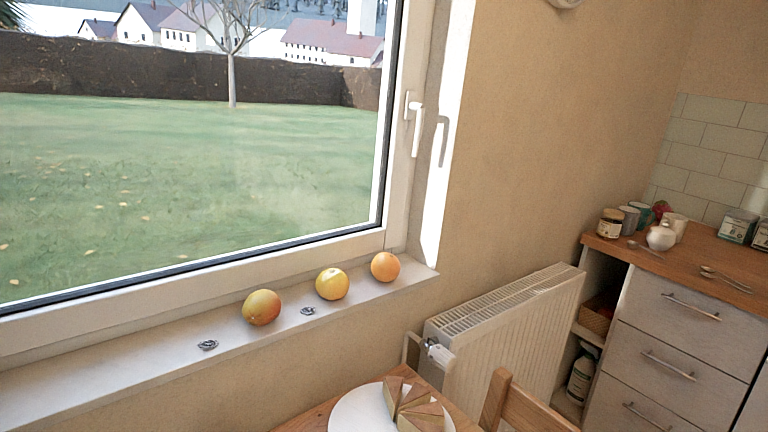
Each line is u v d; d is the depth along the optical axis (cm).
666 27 167.7
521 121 129.4
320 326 105.5
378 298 111.5
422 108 109.5
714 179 187.8
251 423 101.8
